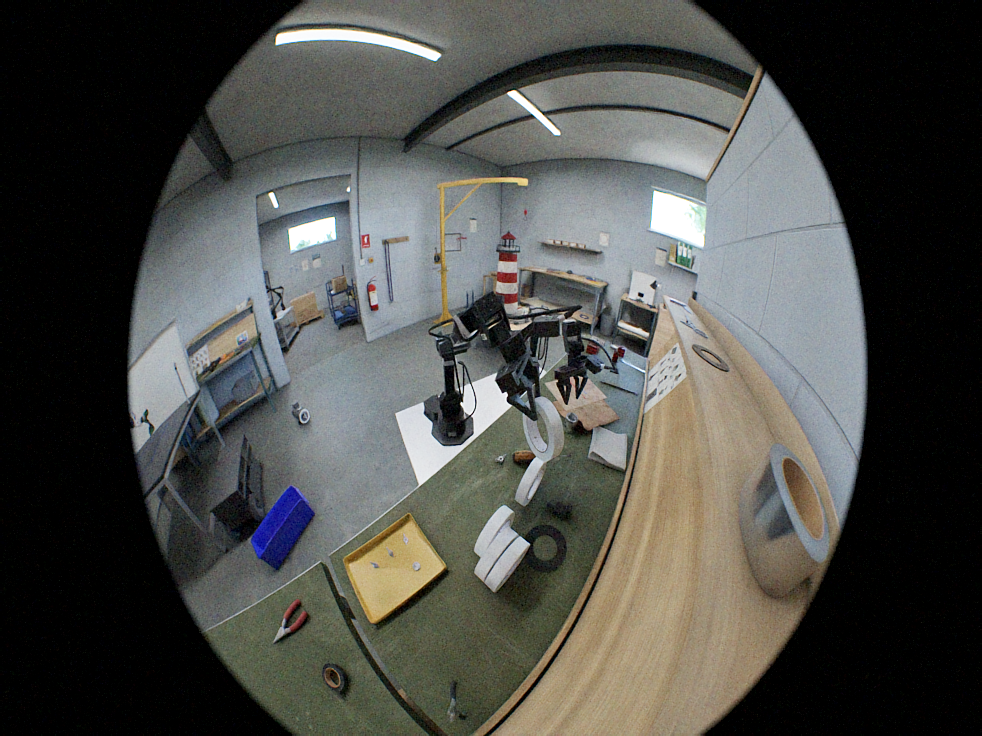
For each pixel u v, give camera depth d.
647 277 3.123
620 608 0.216
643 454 0.567
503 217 4.807
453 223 3.890
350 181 2.077
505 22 0.422
